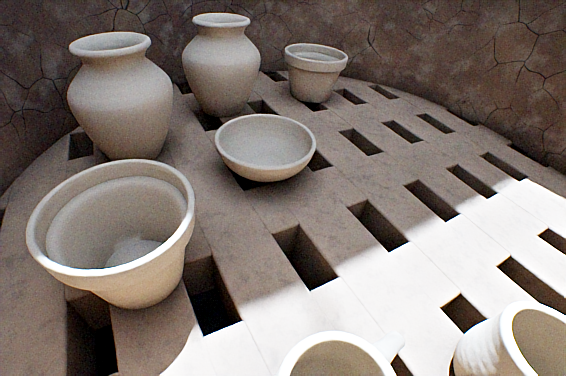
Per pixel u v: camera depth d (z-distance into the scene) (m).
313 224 0.394
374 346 0.197
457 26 0.643
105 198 0.299
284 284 0.322
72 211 0.270
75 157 0.520
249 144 0.498
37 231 0.225
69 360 0.246
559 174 0.541
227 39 0.498
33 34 0.410
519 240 0.393
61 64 0.469
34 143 0.447
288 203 0.422
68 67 0.484
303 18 0.746
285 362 0.180
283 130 0.500
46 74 0.446
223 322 0.787
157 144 0.447
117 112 0.360
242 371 0.248
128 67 0.364
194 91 0.559
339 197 0.441
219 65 0.496
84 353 0.284
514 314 0.214
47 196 0.248
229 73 0.507
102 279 0.199
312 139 0.447
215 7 0.667
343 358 0.222
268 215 0.402
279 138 0.503
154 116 0.397
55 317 0.267
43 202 0.242
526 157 0.581
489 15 0.592
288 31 0.765
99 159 0.465
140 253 0.328
